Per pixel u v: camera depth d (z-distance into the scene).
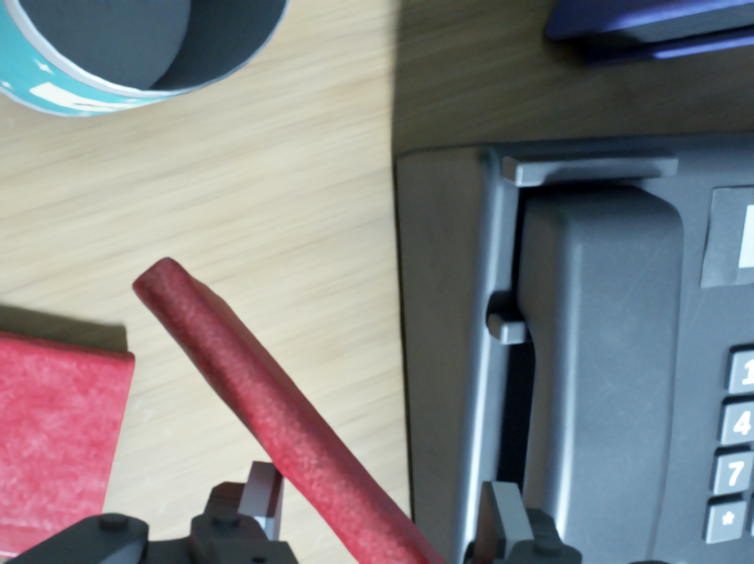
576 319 0.436
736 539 0.541
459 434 0.479
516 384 0.475
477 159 0.454
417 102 0.516
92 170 0.469
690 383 0.507
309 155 0.500
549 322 0.440
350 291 0.508
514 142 0.460
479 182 0.453
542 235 0.439
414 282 0.502
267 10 0.402
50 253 0.465
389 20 0.511
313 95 0.500
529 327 0.453
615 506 0.458
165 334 0.481
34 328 0.463
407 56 0.514
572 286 0.433
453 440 0.483
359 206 0.509
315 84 0.500
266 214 0.494
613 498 0.457
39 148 0.462
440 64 0.520
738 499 0.532
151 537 0.482
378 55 0.509
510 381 0.474
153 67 0.474
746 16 0.452
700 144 0.483
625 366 0.446
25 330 0.462
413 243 0.500
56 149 0.464
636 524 0.465
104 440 0.463
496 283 0.460
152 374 0.480
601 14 0.500
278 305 0.497
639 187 0.471
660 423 0.456
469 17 0.524
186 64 0.455
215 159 0.486
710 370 0.509
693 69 0.565
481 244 0.457
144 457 0.480
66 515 0.459
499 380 0.472
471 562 0.486
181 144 0.481
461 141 0.524
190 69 0.442
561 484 0.448
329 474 0.267
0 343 0.449
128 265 0.475
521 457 0.486
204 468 0.489
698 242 0.488
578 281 0.433
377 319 0.513
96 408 0.462
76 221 0.468
